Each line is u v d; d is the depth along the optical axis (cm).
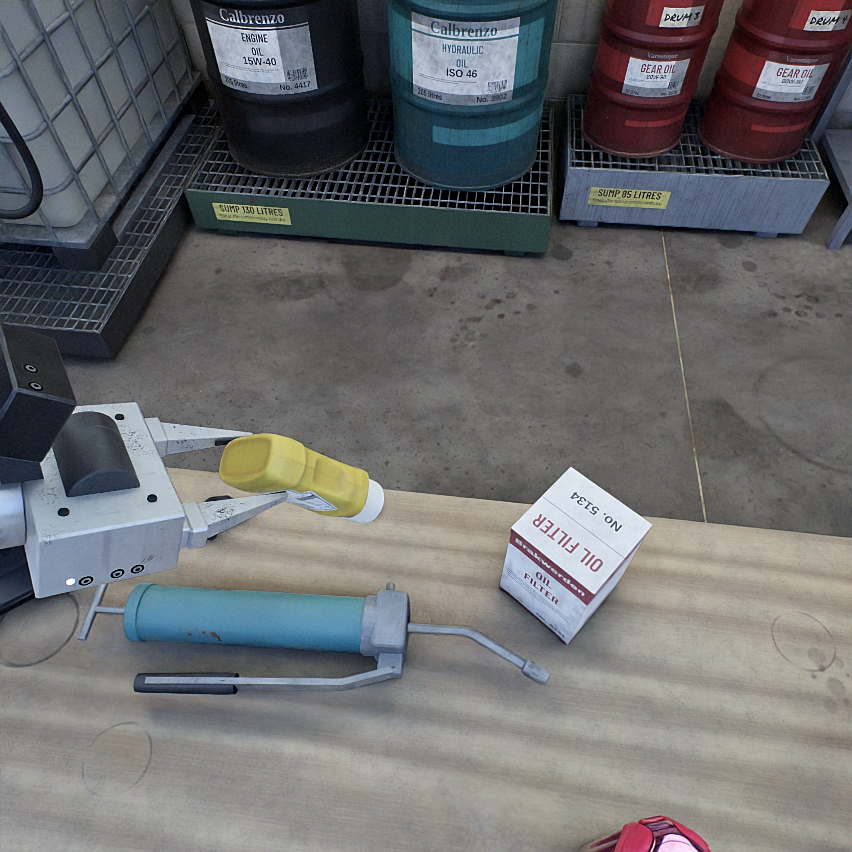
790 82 220.4
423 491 189.9
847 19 206.0
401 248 256.6
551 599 67.0
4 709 68.3
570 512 64.6
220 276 247.3
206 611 68.3
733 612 73.9
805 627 72.8
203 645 72.0
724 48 258.5
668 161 285.2
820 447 198.3
